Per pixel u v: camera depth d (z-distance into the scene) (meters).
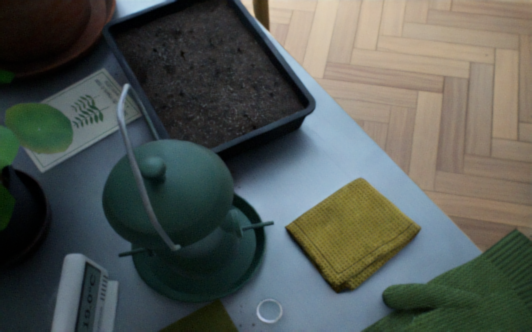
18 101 0.562
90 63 0.581
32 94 0.566
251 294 0.458
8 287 0.471
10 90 0.570
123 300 0.461
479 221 1.295
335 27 1.591
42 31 0.534
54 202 0.507
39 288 0.470
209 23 0.550
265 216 0.490
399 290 0.431
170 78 0.523
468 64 1.506
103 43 0.592
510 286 0.439
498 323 0.417
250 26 0.539
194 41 0.542
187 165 0.336
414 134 1.413
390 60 1.526
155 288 0.451
